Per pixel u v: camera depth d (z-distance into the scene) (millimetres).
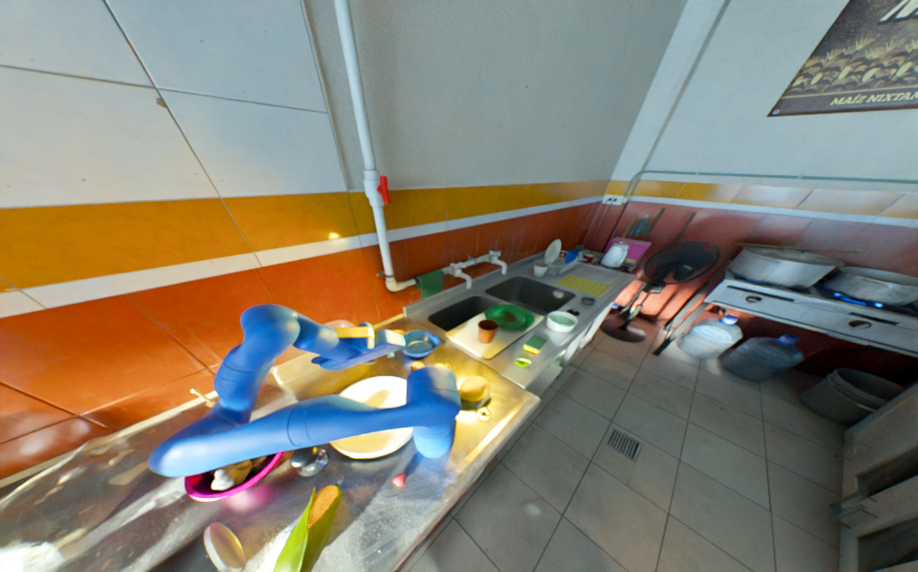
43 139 346
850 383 1544
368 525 453
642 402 1585
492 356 849
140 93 378
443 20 612
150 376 571
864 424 1337
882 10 1127
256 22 418
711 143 1648
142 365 551
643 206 2044
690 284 2087
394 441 551
